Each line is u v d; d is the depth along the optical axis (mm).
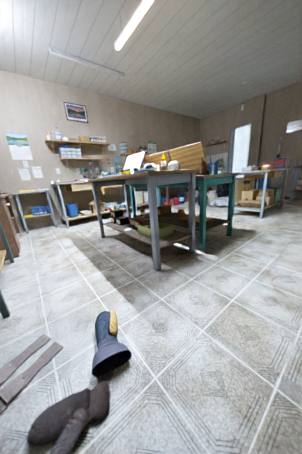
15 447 532
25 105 2916
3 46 2235
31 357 811
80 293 1258
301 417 547
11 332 962
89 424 570
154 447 510
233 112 4902
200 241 1790
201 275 1361
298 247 1702
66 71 2824
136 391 648
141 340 852
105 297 1192
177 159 1809
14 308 1155
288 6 1998
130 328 926
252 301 1048
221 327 888
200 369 704
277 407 574
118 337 879
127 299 1154
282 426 531
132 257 1776
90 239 2456
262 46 2612
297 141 4058
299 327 854
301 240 1858
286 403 582
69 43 2271
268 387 629
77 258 1858
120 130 4068
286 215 2880
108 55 2543
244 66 3075
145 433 539
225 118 5115
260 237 2031
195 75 3231
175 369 712
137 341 848
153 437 530
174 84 3487
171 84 3478
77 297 1216
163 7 1892
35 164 3156
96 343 855
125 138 4187
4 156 2870
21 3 1735
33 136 3062
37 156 3153
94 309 1087
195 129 5715
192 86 3622
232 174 1843
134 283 1327
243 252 1690
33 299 1232
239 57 2822
